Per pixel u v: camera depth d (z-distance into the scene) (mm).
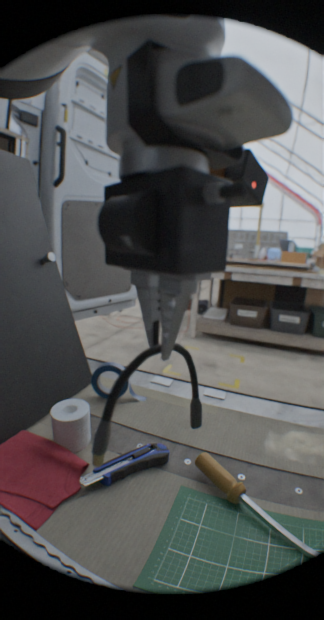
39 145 1116
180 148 154
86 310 1555
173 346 214
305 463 452
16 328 537
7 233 565
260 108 120
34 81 160
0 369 482
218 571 261
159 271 168
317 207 15036
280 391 1904
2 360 490
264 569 257
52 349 614
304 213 15680
